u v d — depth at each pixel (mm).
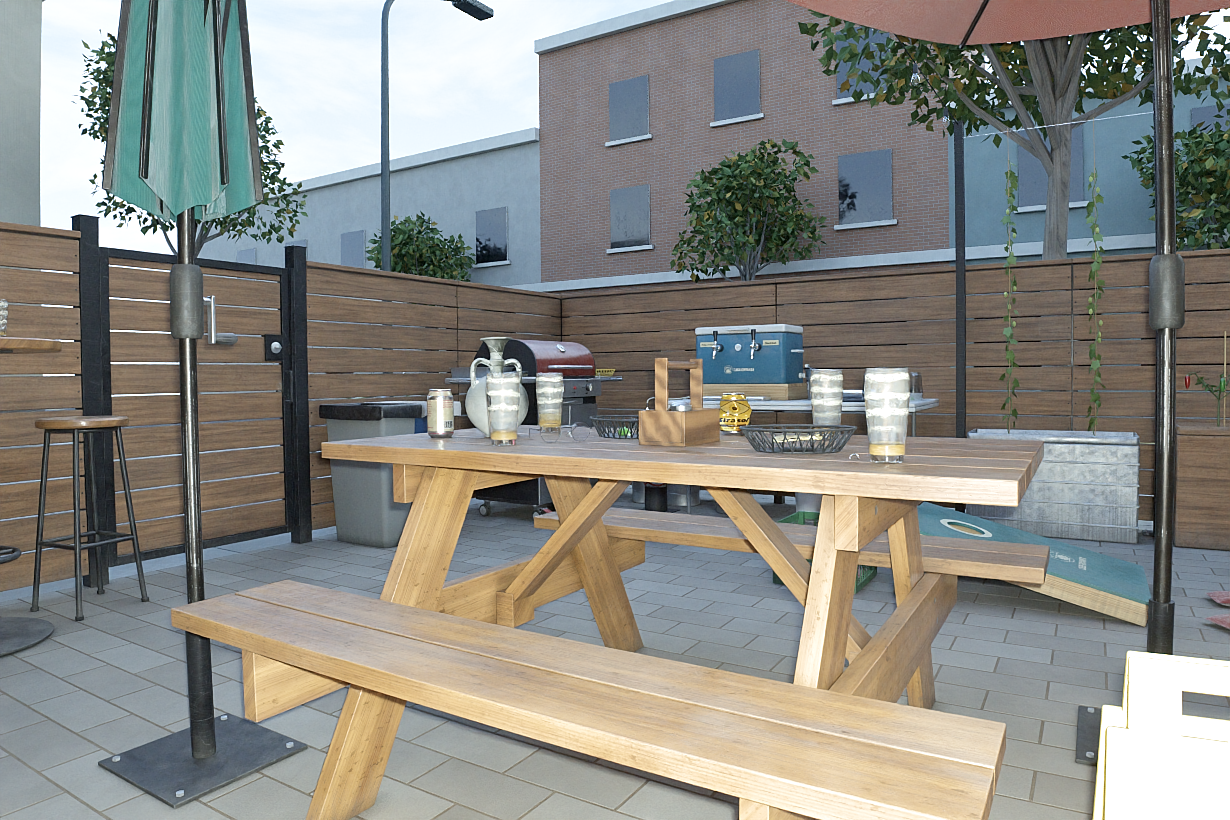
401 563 1711
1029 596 3093
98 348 3366
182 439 1793
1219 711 1978
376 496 4141
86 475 3326
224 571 3647
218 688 2252
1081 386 4435
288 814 1590
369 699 1623
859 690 1258
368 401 4670
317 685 1558
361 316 4620
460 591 1915
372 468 4141
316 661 1323
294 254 4223
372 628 1456
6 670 2357
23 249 3105
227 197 1831
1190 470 3825
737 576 3505
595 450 1620
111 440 3435
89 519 3336
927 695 2015
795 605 3049
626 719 1055
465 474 1873
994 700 2113
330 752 1572
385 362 4781
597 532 2368
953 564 1921
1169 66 1738
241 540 3986
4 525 3053
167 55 1698
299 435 4261
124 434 3493
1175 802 762
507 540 4332
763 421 5467
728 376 4927
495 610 2027
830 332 5200
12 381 3078
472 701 1136
